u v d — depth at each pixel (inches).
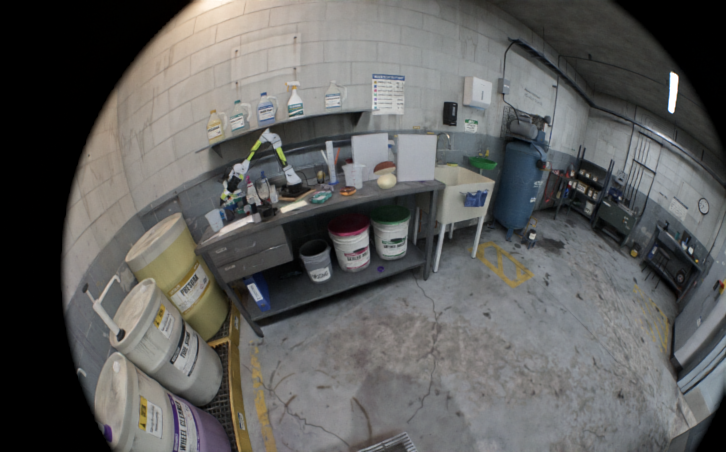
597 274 80.31
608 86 56.26
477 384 47.14
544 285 74.48
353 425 39.06
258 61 26.78
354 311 64.86
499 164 90.58
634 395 32.29
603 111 82.39
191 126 27.14
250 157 33.05
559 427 34.22
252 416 35.91
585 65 49.44
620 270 83.60
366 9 26.94
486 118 70.97
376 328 60.41
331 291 58.74
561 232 110.82
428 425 39.67
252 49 22.95
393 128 59.87
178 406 17.00
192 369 27.12
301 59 32.69
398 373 50.02
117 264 17.31
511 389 45.08
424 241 95.04
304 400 42.32
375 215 62.74
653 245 79.81
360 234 57.00
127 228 21.72
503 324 61.26
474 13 34.12
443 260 84.96
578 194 141.87
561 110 83.52
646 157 65.95
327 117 48.50
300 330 58.19
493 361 51.88
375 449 35.89
